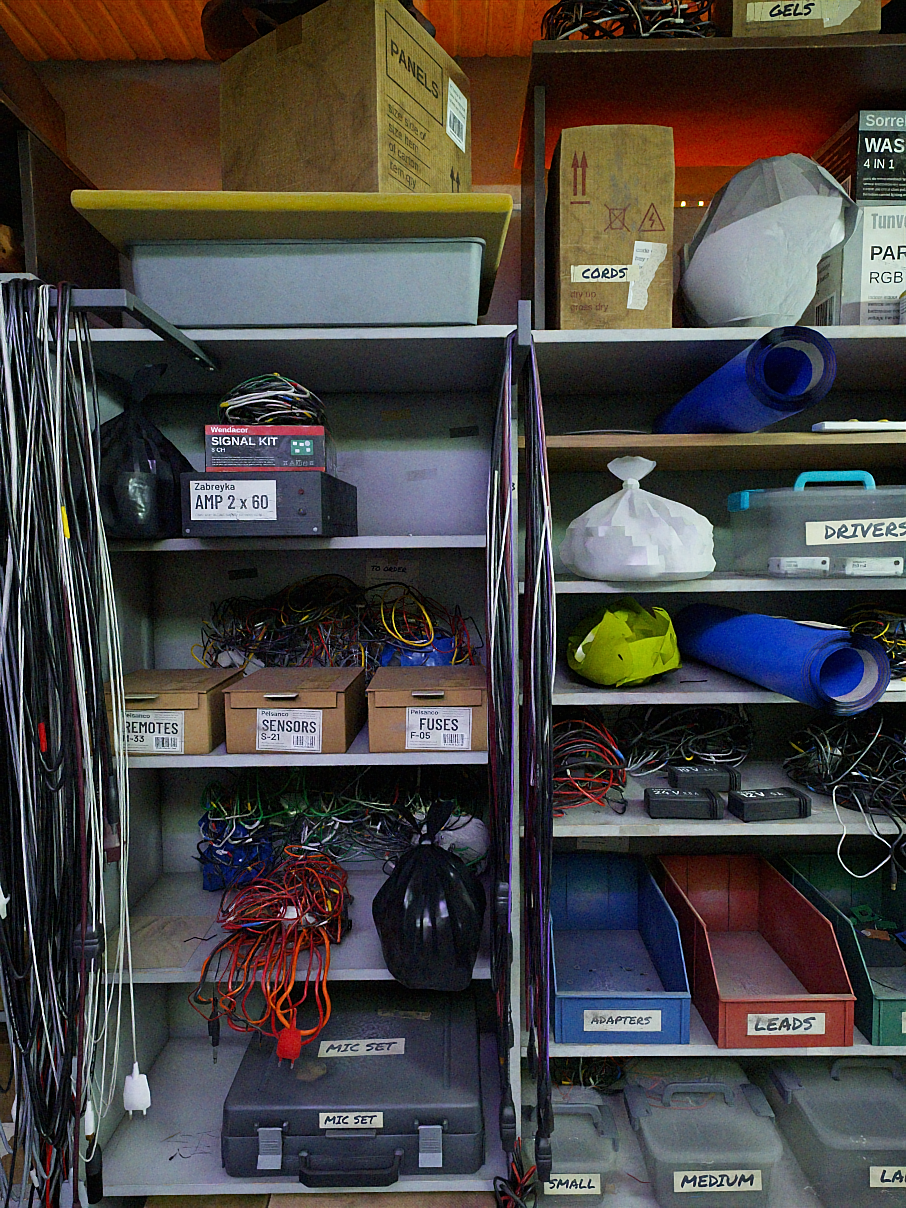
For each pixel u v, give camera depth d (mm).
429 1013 1358
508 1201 1091
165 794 1443
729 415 996
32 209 1089
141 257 1001
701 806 1105
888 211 1093
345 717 1087
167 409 1385
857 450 1125
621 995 1114
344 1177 1097
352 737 1147
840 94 1089
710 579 1068
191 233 975
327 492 1017
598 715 1335
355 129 941
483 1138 1154
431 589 1411
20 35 1284
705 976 1166
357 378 1268
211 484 989
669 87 1065
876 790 1130
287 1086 1181
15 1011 869
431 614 1415
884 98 1101
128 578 1314
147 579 1394
